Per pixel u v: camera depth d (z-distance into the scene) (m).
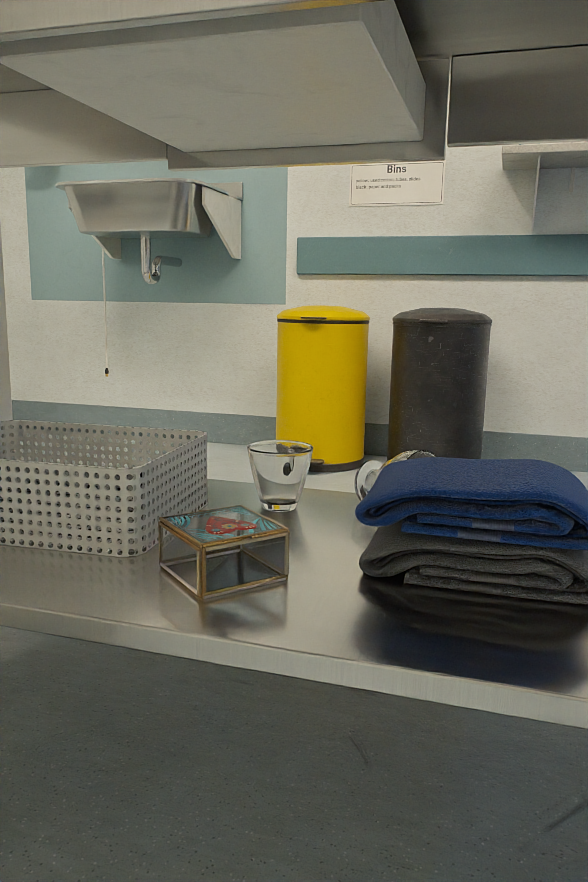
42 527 0.779
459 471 0.742
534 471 0.710
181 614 0.627
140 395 2.612
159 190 2.042
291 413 2.129
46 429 1.024
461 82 0.882
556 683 0.522
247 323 2.437
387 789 0.736
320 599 0.664
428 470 0.737
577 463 2.196
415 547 0.691
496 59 0.865
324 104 0.751
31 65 0.643
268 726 0.843
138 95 0.731
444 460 0.789
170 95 0.729
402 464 0.794
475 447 2.047
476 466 0.765
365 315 2.117
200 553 0.651
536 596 0.668
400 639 0.587
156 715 0.861
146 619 0.615
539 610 0.648
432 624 0.616
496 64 0.866
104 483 0.751
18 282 2.677
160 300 2.517
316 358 2.062
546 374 2.180
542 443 2.216
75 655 1.003
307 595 0.673
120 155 1.034
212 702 0.891
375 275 2.278
